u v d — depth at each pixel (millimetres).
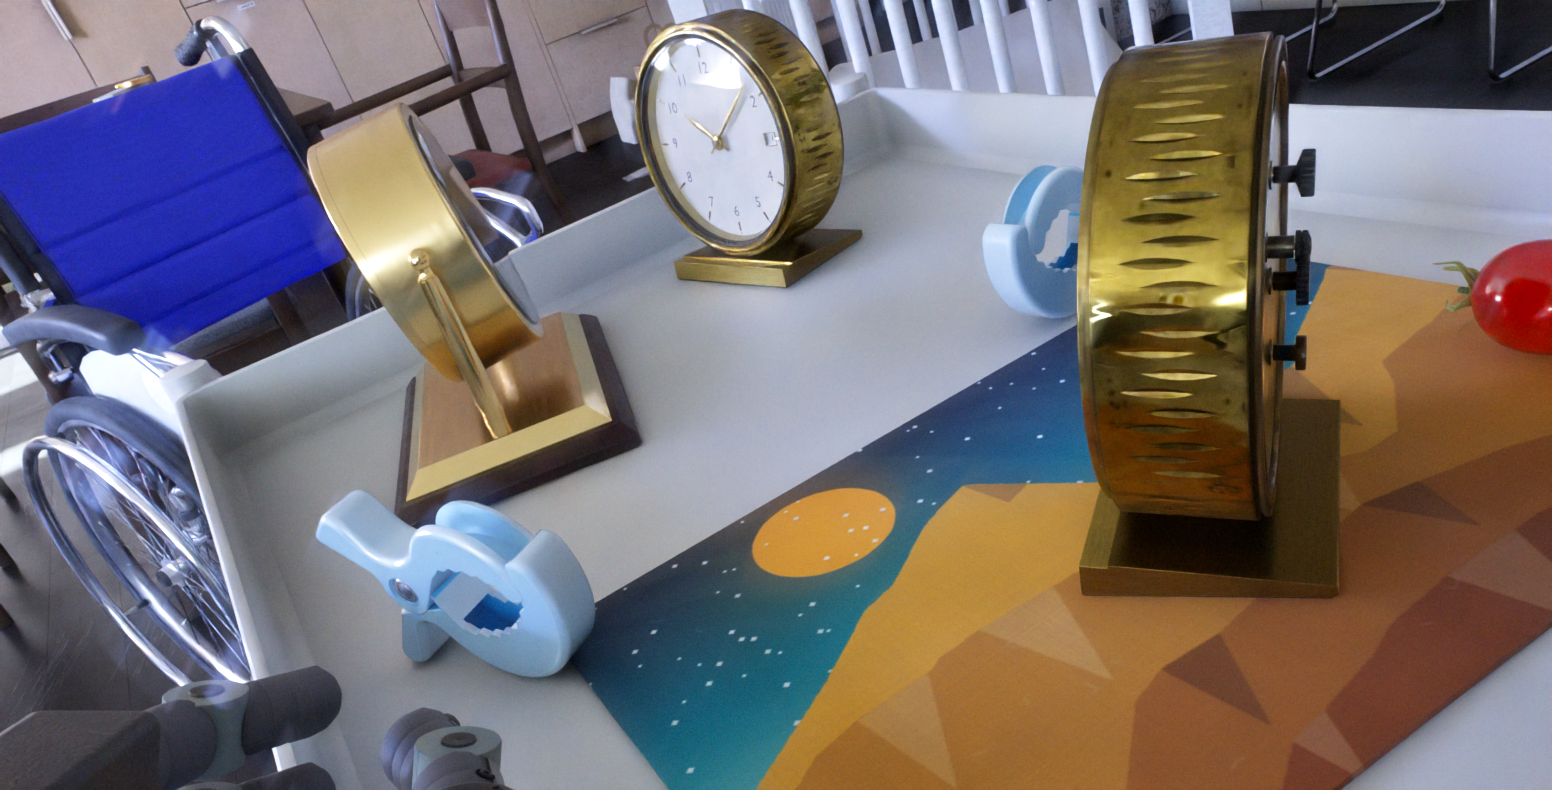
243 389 603
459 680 377
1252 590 299
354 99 4559
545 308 664
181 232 1830
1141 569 307
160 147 1821
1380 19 3318
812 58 576
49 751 135
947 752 285
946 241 582
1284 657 281
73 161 1742
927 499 383
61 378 1734
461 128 4762
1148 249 257
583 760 325
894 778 283
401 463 521
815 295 572
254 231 1901
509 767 333
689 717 324
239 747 228
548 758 331
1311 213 487
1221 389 257
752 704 321
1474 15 3112
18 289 1700
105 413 1658
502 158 2911
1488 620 275
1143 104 269
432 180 462
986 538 355
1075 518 350
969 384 446
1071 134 597
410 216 460
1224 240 251
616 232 674
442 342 480
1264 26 3600
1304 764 254
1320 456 335
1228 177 253
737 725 316
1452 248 429
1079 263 266
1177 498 285
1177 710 276
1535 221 422
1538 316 339
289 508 536
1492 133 421
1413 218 455
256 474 585
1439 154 440
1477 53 2877
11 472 3431
